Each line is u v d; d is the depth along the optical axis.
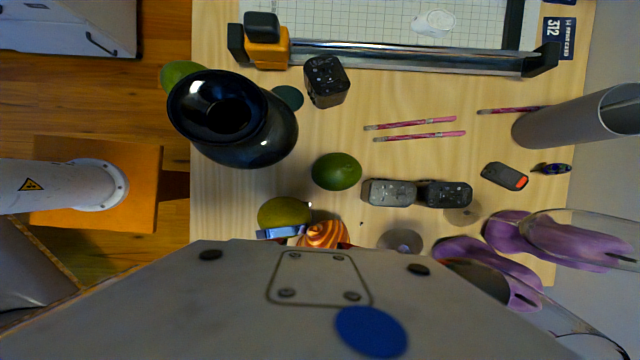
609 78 0.298
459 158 0.327
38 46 0.988
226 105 0.205
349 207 0.327
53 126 1.150
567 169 0.293
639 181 0.265
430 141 0.323
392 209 0.330
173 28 1.129
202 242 0.069
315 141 0.317
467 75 0.317
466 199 0.279
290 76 0.309
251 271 0.051
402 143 0.322
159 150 0.364
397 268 0.061
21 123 1.144
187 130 0.185
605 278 0.290
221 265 0.053
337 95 0.272
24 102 1.136
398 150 0.322
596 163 0.306
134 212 0.370
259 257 0.061
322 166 0.255
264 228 0.252
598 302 0.296
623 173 0.279
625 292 0.271
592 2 0.314
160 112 1.162
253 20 0.223
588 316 0.306
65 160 0.359
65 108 1.145
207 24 0.299
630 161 0.274
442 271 0.062
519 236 0.287
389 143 0.321
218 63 0.304
